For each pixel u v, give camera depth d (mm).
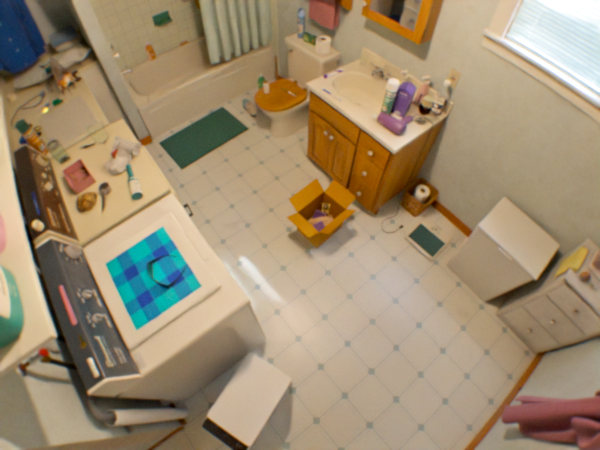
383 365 1927
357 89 2238
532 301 1702
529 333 1802
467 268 2075
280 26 2794
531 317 1759
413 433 1713
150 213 1426
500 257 1749
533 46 1292
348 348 1985
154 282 1232
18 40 1869
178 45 3123
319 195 2299
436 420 1745
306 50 2381
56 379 906
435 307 2114
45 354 791
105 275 1244
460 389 1833
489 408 1761
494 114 1673
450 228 2435
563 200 1578
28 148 1454
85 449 886
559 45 1191
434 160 2269
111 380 917
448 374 1884
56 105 1872
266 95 2595
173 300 1195
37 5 1999
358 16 2040
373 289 2187
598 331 1370
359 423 1754
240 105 3179
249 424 1367
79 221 1405
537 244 1689
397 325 2056
